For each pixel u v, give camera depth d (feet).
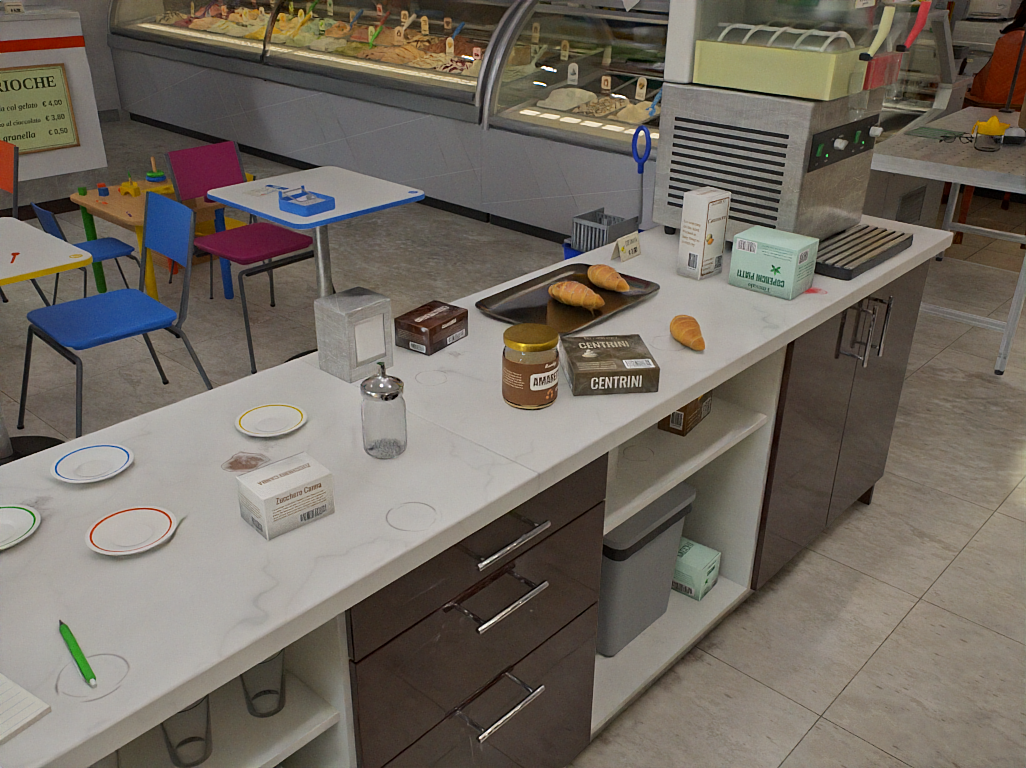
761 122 7.631
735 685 7.855
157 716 3.590
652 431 7.366
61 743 3.365
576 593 5.985
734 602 8.232
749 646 8.271
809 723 7.509
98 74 26.552
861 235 8.361
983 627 8.554
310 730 4.665
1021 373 13.248
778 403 7.565
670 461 6.969
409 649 4.871
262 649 3.885
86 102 18.857
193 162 13.343
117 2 26.098
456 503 4.721
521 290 7.268
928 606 8.793
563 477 5.173
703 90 7.881
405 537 4.462
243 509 4.533
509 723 5.863
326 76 20.840
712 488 8.247
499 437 5.315
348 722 4.793
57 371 12.890
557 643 6.002
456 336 6.451
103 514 4.602
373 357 5.984
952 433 11.703
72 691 3.581
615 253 8.030
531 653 5.800
